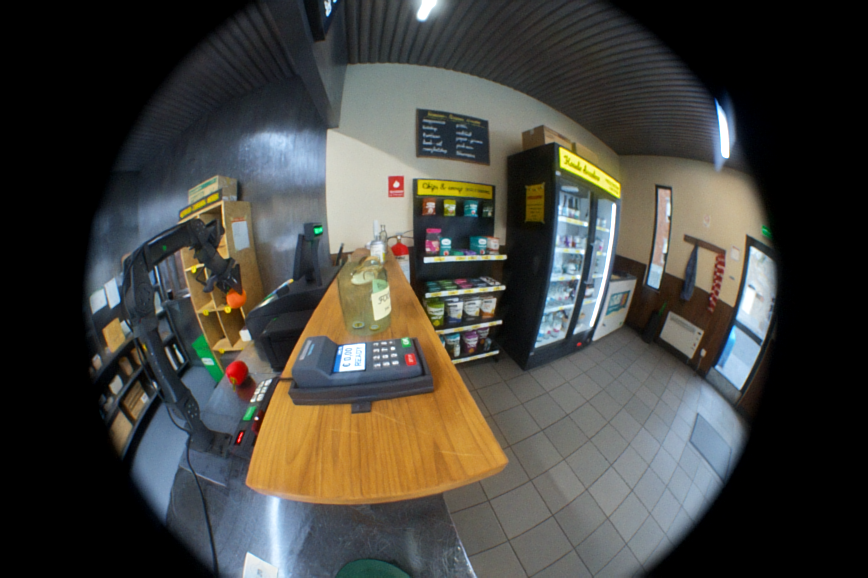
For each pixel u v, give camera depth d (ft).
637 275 6.844
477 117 4.316
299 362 0.665
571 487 2.166
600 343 6.648
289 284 2.697
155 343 0.378
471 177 5.074
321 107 2.471
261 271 4.451
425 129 4.185
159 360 0.388
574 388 4.762
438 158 4.622
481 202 5.314
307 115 3.172
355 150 4.036
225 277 1.225
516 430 3.867
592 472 2.278
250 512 0.373
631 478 1.602
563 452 3.017
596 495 1.732
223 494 0.360
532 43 1.550
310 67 1.193
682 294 3.945
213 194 2.299
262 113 2.585
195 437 0.497
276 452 0.434
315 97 2.054
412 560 0.404
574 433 3.392
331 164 4.014
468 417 0.668
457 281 5.523
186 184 2.279
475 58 2.711
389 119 3.879
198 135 1.707
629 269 7.321
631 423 2.942
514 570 0.883
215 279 1.165
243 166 3.111
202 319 3.223
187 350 4.060
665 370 4.039
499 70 3.094
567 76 2.340
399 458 0.512
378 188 4.614
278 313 2.122
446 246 4.837
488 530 1.800
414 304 1.640
